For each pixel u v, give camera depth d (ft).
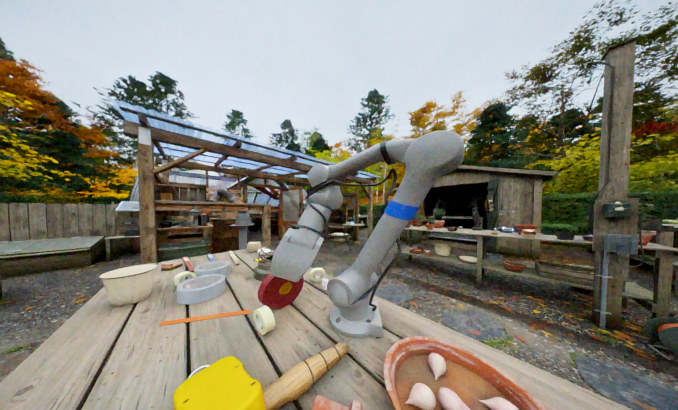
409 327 1.050
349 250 11.299
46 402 0.639
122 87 60.767
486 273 7.117
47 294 5.346
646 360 2.962
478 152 36.947
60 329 1.034
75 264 7.874
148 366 0.787
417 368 0.760
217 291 1.437
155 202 4.791
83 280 6.412
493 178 10.499
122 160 61.817
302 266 1.010
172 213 9.569
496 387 0.674
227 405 0.474
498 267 5.762
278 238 15.724
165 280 1.766
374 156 0.948
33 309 4.531
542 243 13.445
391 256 9.726
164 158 9.065
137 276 1.308
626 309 4.497
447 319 4.066
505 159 34.895
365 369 0.791
